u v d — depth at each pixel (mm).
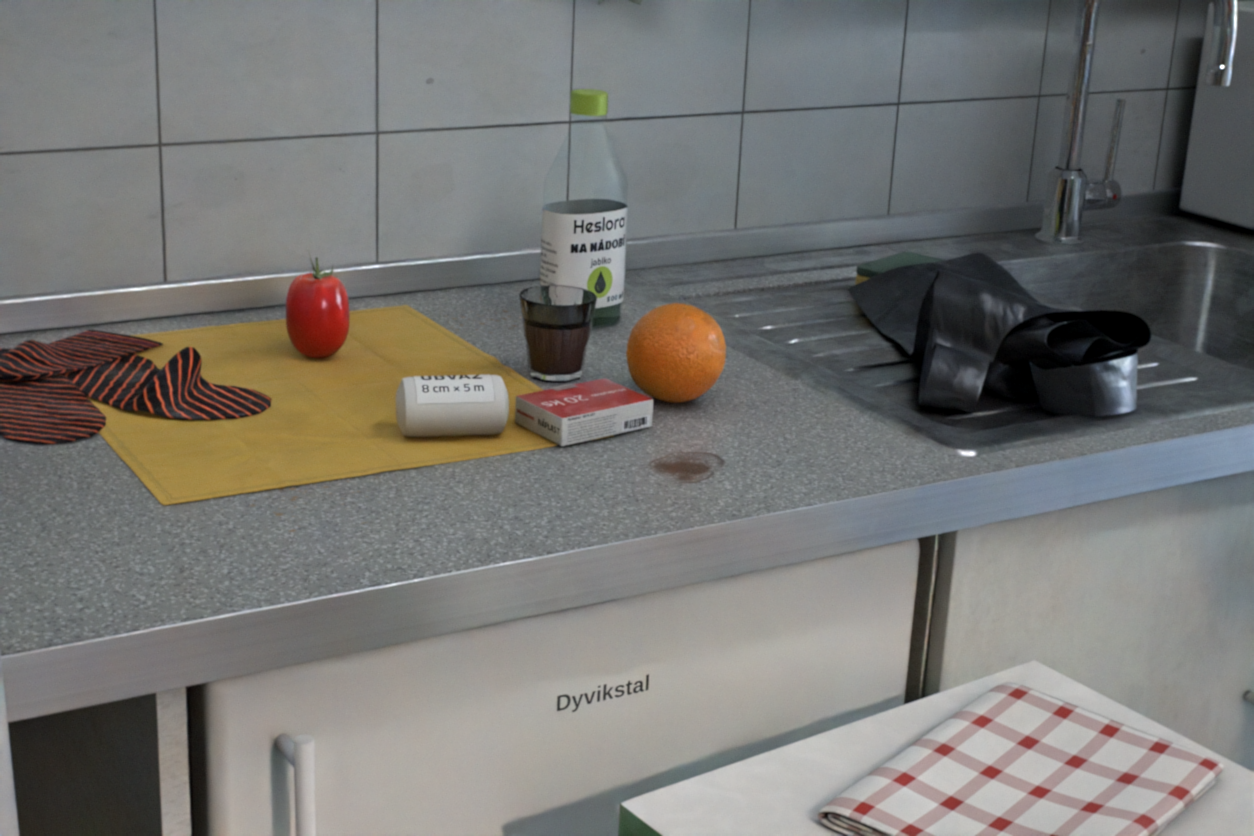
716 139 1859
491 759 1212
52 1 1491
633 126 1805
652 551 1192
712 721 1301
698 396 1435
